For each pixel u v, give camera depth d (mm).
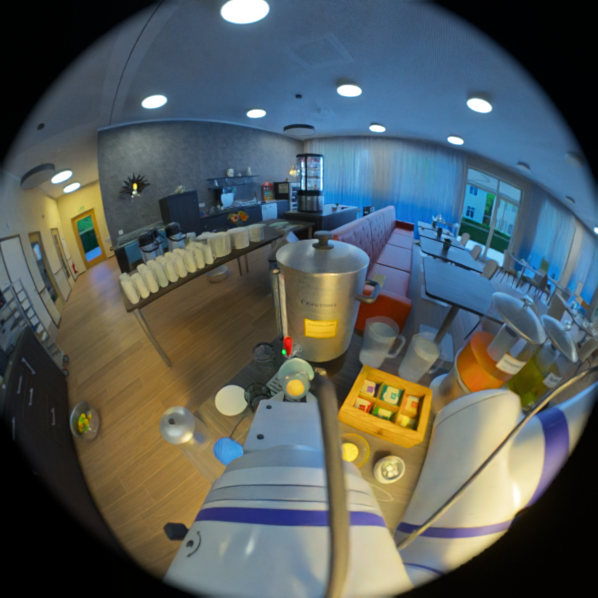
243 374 627
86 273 3703
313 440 112
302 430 125
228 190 3666
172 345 1618
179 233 1556
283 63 1100
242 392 548
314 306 422
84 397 780
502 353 257
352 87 1551
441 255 1741
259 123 3535
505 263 2484
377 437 404
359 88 1553
